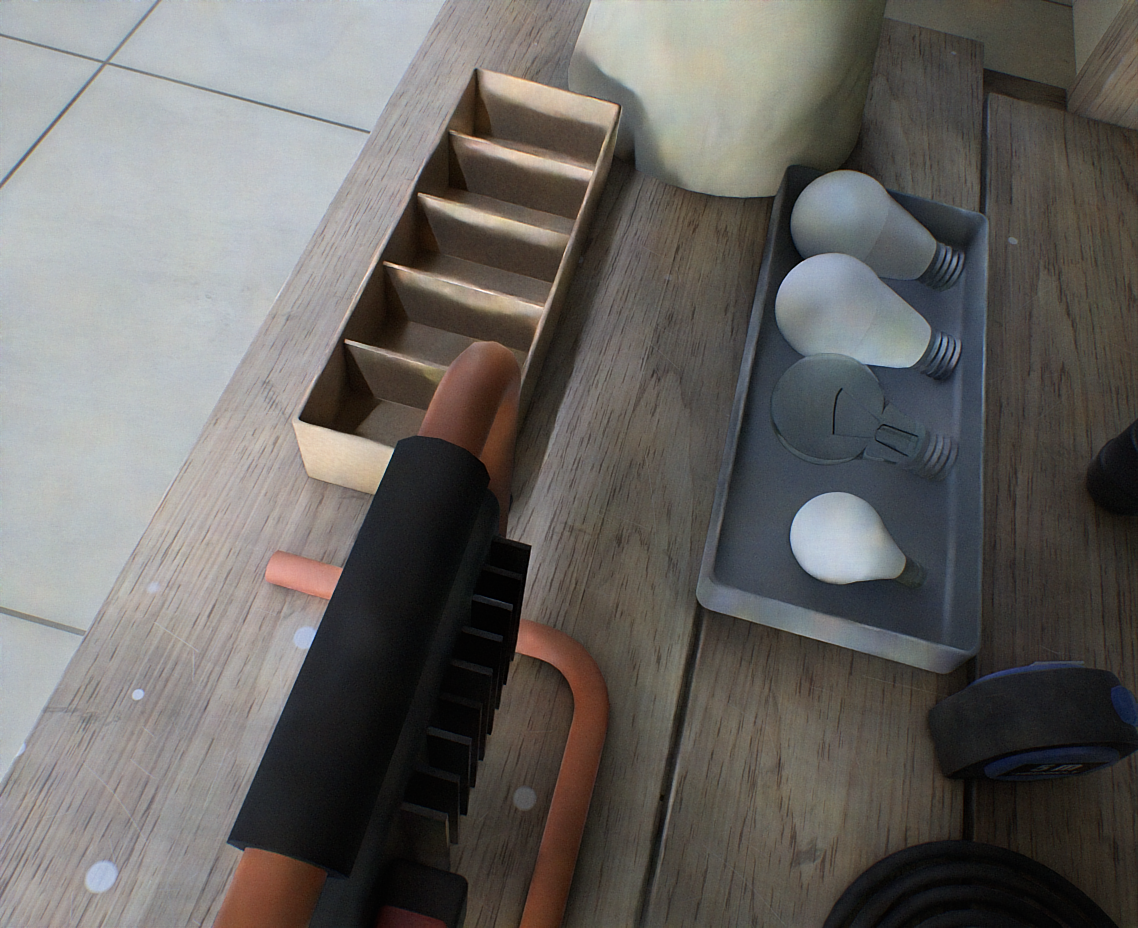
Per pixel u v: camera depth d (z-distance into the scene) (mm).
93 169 756
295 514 456
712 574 431
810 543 439
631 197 595
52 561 584
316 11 890
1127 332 583
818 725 431
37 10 846
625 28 564
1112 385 559
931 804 418
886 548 443
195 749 395
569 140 593
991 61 973
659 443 501
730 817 405
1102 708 379
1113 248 622
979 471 480
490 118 594
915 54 709
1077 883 407
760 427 511
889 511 492
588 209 532
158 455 630
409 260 536
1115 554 497
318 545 449
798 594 461
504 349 245
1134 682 460
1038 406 544
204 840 377
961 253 561
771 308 557
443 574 200
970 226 589
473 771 318
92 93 800
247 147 788
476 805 396
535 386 509
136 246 720
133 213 737
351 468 447
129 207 739
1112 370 565
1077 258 613
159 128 788
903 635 426
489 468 293
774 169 594
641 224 584
